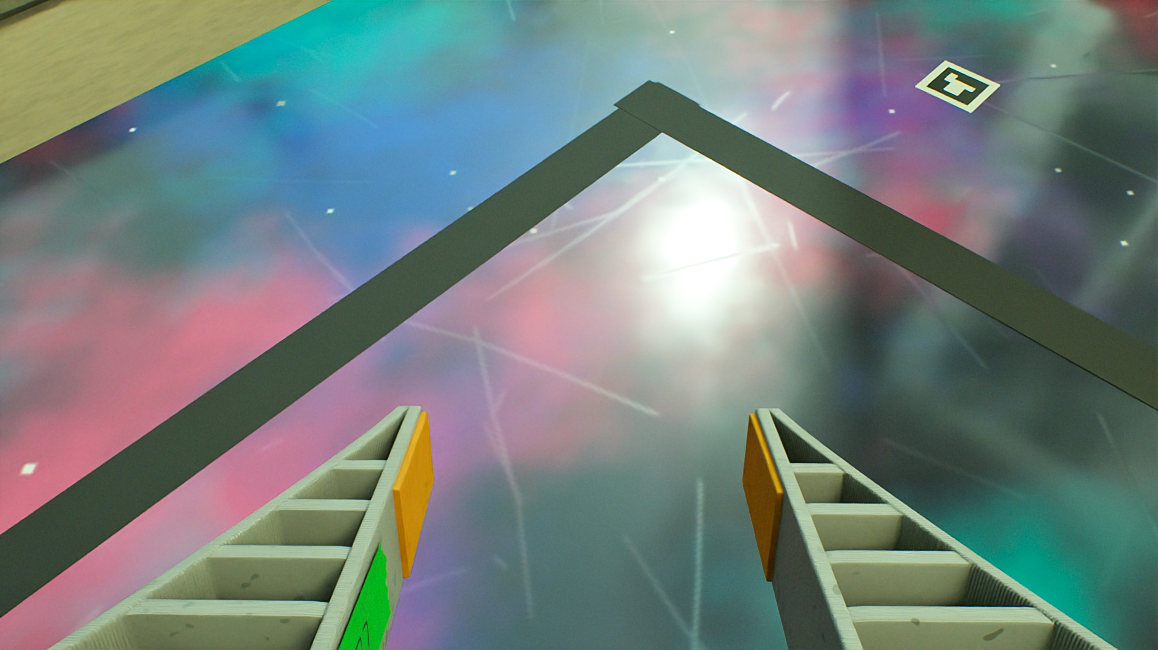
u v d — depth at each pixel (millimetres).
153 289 500
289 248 520
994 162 565
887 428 438
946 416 442
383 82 624
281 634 101
